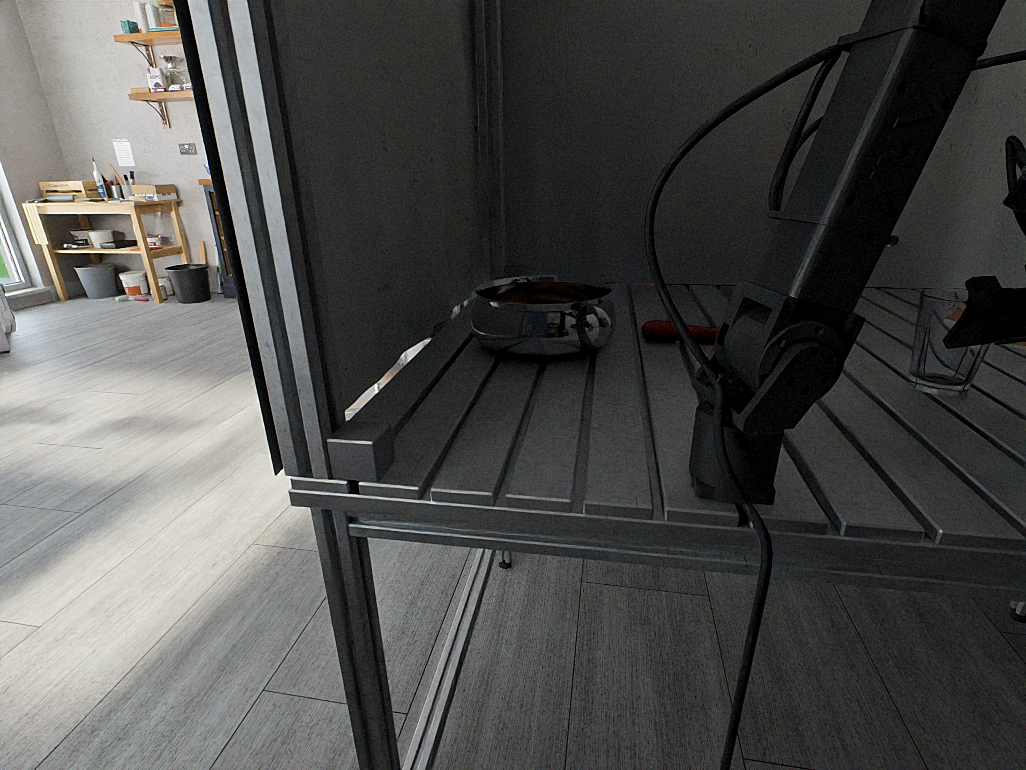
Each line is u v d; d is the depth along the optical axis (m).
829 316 0.349
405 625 1.234
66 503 1.715
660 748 0.965
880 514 0.377
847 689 1.067
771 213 0.368
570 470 0.438
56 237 4.460
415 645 1.182
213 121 0.337
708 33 0.937
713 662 1.129
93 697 1.078
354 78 0.537
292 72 0.352
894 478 0.419
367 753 0.577
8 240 4.214
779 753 0.954
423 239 0.748
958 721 1.002
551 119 1.035
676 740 0.978
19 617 1.276
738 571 0.409
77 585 1.372
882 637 1.181
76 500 1.729
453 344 0.754
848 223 0.323
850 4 0.889
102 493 1.765
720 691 1.067
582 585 1.342
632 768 0.934
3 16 3.993
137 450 2.034
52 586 1.370
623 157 1.040
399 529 0.450
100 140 4.367
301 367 0.394
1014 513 0.375
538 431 0.503
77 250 4.311
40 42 4.152
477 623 1.236
